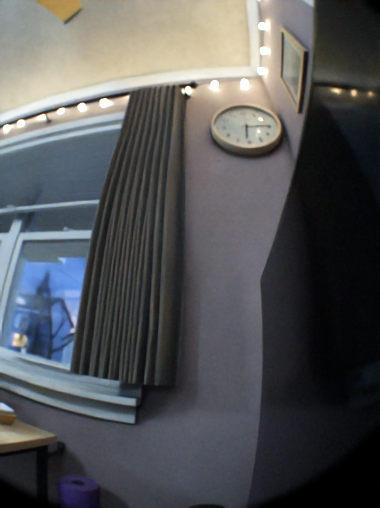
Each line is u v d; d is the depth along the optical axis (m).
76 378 0.784
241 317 0.719
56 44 1.251
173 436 0.569
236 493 0.421
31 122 1.538
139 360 0.618
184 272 0.766
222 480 0.459
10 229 1.191
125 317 0.682
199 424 0.577
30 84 1.484
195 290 0.792
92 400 0.650
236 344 0.681
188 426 0.579
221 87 1.310
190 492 0.451
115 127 1.294
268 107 1.160
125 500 0.453
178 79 1.414
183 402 0.621
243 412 0.570
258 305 0.726
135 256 0.770
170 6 1.059
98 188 1.140
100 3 1.045
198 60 1.333
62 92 1.555
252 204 0.905
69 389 0.636
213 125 1.087
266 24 0.915
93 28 1.178
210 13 1.072
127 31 1.199
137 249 0.780
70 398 0.660
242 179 0.968
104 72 1.434
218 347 0.688
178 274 0.790
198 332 0.724
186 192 0.987
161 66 1.388
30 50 1.266
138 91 1.264
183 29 1.173
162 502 0.439
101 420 0.623
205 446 0.535
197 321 0.741
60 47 1.271
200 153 1.076
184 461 0.517
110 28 1.182
